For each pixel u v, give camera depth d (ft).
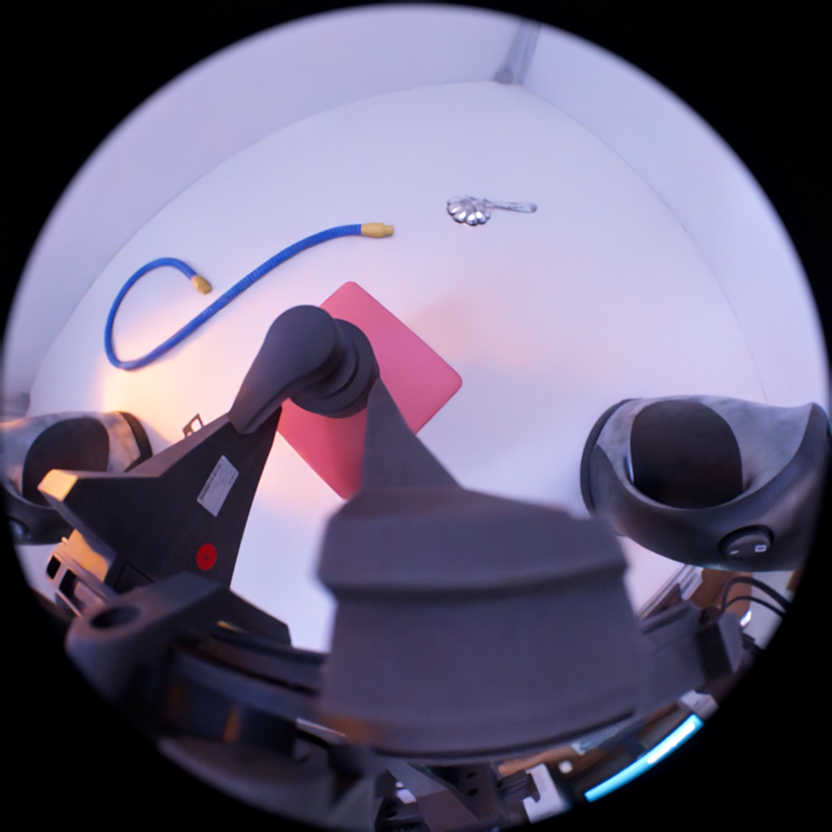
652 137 0.662
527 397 0.828
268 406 0.223
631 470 0.584
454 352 0.831
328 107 0.892
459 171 0.884
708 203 0.667
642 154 0.810
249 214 0.851
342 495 0.393
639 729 1.153
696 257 0.915
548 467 0.817
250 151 0.881
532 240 0.867
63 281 0.619
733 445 0.302
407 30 0.500
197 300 0.823
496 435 0.819
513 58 0.755
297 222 0.850
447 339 0.833
